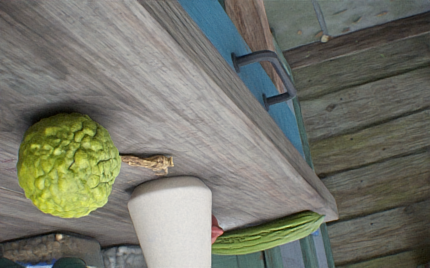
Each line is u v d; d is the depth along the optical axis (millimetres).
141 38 251
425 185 2033
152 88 304
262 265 985
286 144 530
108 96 304
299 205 723
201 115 356
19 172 292
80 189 286
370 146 2133
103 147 297
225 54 496
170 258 461
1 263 150
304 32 2168
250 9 954
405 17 2181
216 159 455
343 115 2196
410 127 2099
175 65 283
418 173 2049
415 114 2102
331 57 2250
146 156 417
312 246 1452
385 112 2148
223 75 346
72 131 290
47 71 263
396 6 2073
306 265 1354
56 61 256
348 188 2119
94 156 290
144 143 388
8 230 584
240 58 521
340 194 2124
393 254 2013
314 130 2220
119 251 767
